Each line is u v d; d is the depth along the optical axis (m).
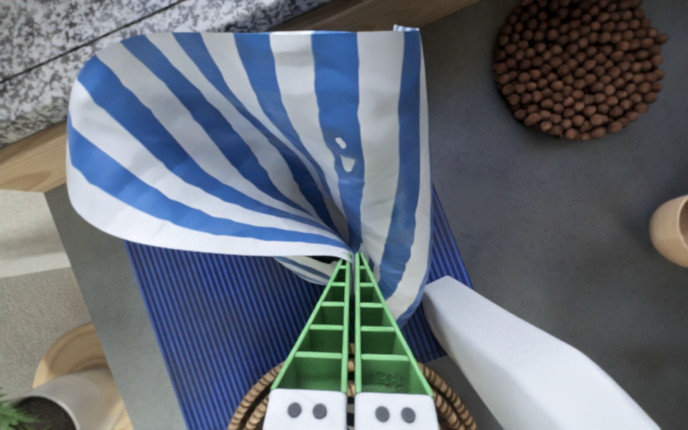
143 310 0.373
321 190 0.275
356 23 0.309
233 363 0.364
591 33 0.339
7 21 0.235
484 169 0.361
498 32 0.364
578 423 0.126
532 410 0.141
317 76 0.127
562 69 0.337
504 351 0.178
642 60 0.340
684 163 0.352
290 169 0.253
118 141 0.181
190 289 0.368
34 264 0.759
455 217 0.361
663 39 0.333
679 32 0.356
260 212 0.208
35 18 0.234
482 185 0.361
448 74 0.365
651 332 0.349
